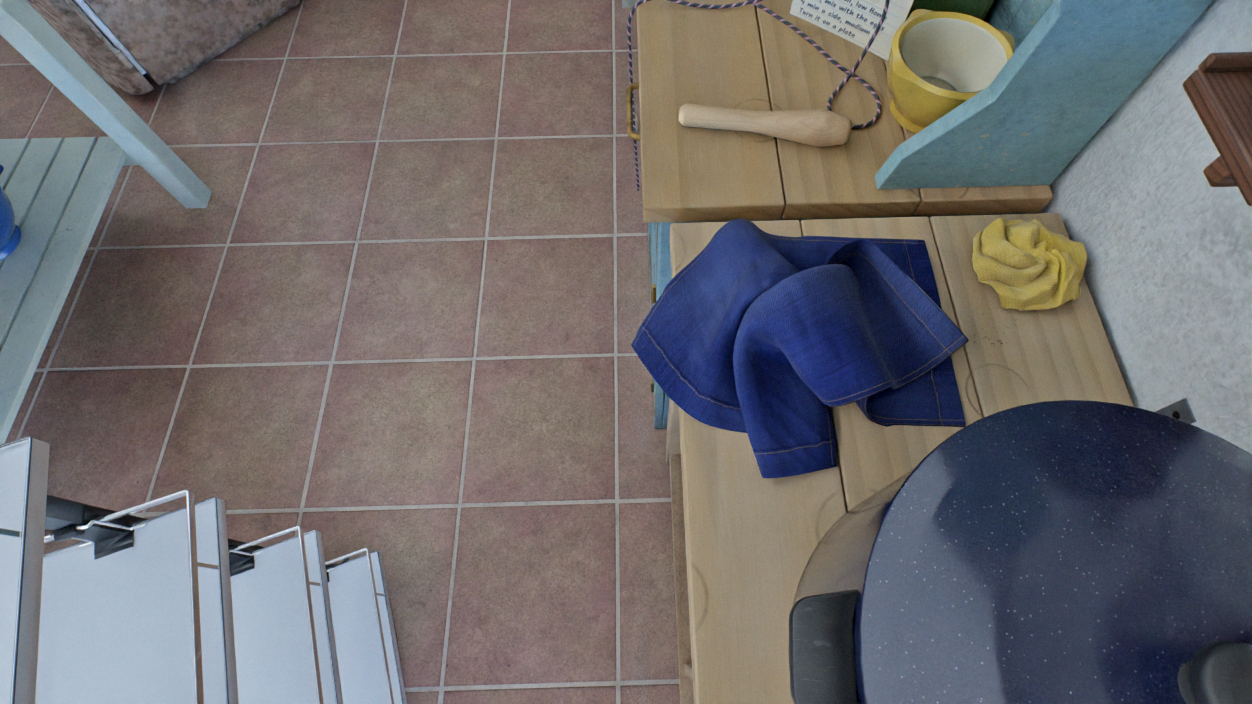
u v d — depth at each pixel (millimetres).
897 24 763
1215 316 529
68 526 720
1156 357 591
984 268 644
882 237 689
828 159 737
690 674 1012
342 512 1423
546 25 2119
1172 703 289
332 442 1494
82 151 1589
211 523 791
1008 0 771
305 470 1465
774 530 554
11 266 1440
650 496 1435
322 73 2027
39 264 1450
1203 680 271
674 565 1268
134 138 1545
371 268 1705
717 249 661
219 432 1507
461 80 2010
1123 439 361
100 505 1433
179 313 1648
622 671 1282
